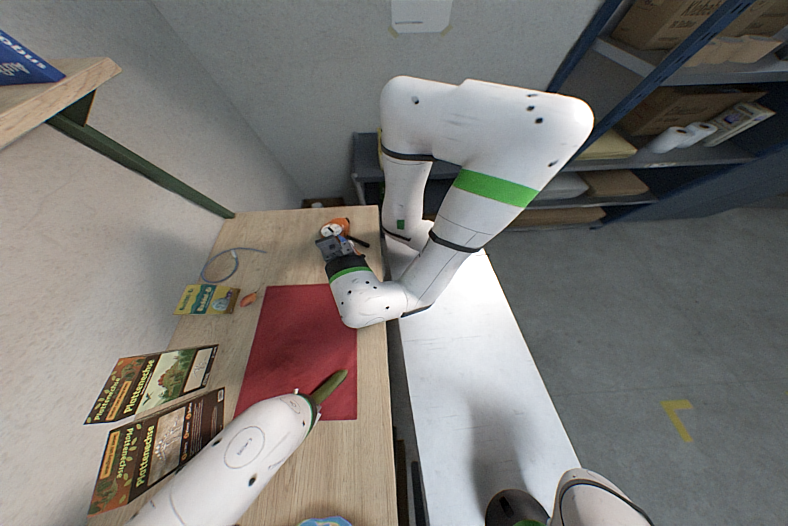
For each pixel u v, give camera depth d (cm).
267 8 66.6
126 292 51.0
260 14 67.8
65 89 28.9
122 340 49.4
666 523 93.2
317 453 46.0
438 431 53.5
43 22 42.2
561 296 149.5
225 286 67.4
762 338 133.5
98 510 30.5
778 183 127.8
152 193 58.7
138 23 59.4
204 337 59.1
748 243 172.2
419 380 59.4
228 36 72.5
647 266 161.7
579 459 104.4
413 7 68.2
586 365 126.3
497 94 22.9
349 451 46.1
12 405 34.8
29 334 37.1
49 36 42.8
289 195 140.7
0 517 32.9
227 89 88.9
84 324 43.7
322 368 54.7
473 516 45.8
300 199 157.8
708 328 137.0
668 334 135.3
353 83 89.6
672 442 107.5
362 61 82.1
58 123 41.1
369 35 74.6
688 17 60.4
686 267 160.9
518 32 76.3
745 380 121.5
